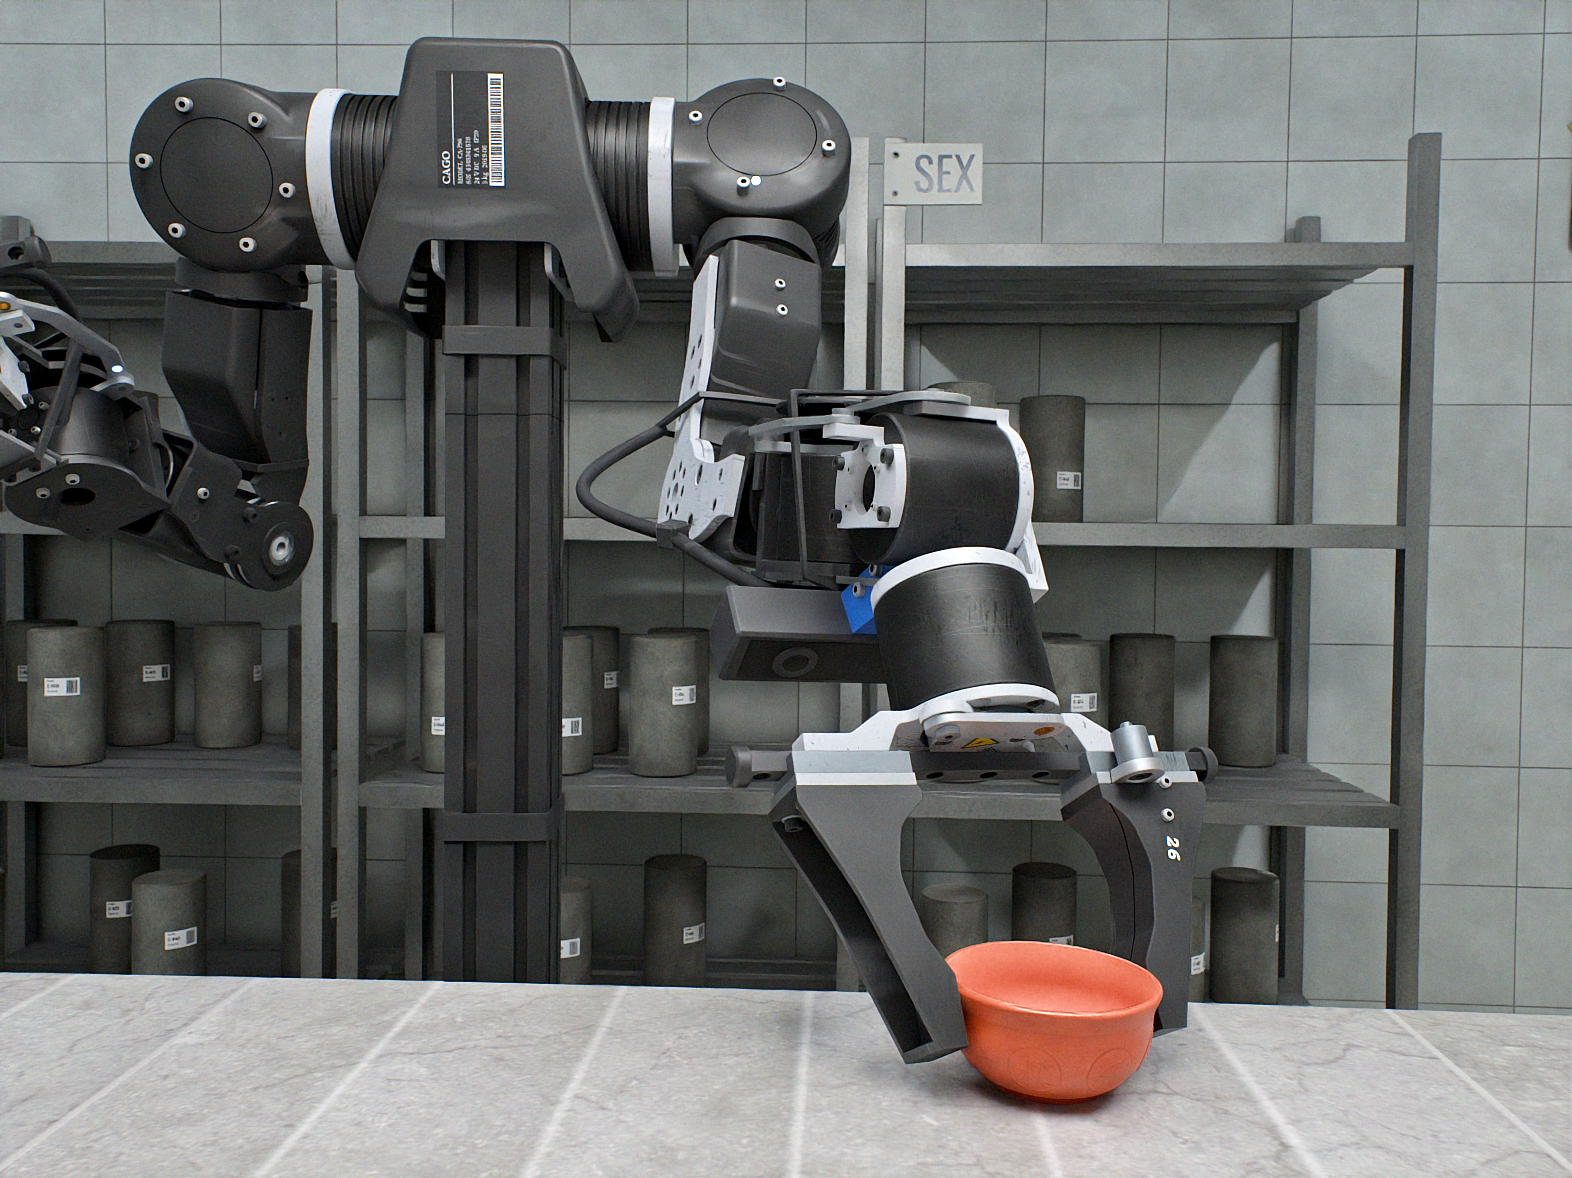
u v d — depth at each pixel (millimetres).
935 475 439
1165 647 1953
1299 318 2054
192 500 724
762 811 1704
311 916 1737
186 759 1933
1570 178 2067
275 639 2187
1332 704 2110
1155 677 1949
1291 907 2083
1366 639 2104
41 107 2177
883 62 2111
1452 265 2080
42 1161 326
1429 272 1644
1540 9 2061
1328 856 2118
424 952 2163
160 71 2166
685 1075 380
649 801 1711
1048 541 1676
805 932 2162
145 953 1843
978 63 2104
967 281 1858
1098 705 1798
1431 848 2110
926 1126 348
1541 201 2070
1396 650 1678
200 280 737
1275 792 1748
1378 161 2080
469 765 750
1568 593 2087
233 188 714
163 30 2163
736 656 485
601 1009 432
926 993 359
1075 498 1921
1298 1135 347
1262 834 2122
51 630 1845
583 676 1824
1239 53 2084
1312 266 1656
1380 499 2096
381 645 2179
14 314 624
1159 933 394
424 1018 423
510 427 735
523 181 706
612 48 2130
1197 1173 325
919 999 357
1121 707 1969
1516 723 2098
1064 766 423
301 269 800
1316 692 2110
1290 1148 339
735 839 2162
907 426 446
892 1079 378
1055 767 422
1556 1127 355
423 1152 331
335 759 1928
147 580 2194
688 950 1967
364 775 1749
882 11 2108
